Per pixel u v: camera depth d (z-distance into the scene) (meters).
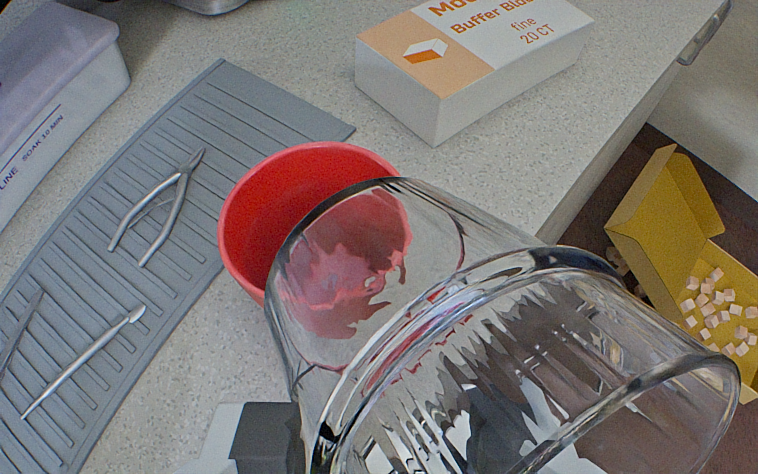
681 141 1.499
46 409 0.310
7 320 0.310
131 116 0.369
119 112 0.367
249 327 0.362
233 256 0.283
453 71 0.372
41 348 0.314
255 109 0.392
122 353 0.333
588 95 0.470
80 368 0.322
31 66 0.275
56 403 0.313
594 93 0.472
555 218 0.853
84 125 0.347
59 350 0.320
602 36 0.496
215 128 0.381
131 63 0.378
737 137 1.375
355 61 0.390
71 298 0.329
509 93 0.435
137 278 0.345
